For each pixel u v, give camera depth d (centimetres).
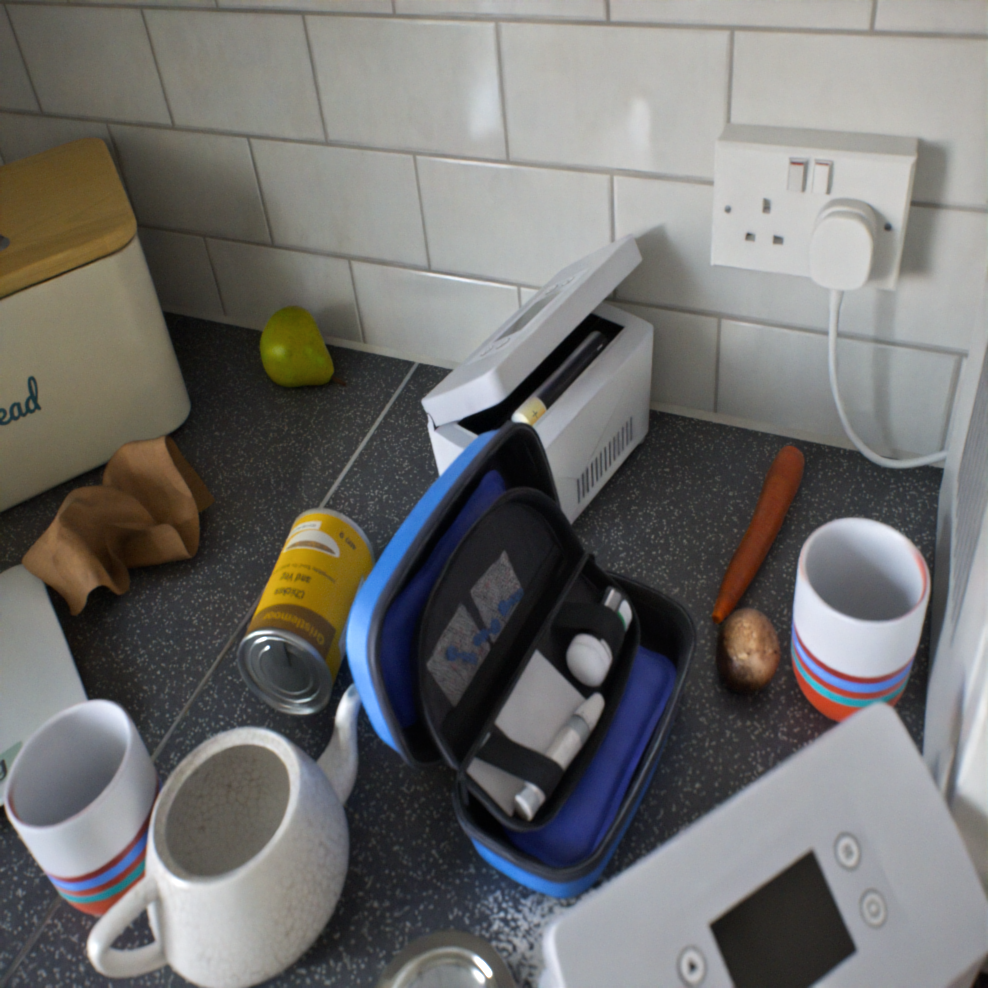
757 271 73.9
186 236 104.7
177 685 73.3
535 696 63.0
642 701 64.9
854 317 75.8
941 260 70.5
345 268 96.9
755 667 64.6
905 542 60.8
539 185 82.0
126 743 61.6
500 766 59.0
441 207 87.7
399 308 96.6
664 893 40.7
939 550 67.8
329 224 94.7
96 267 83.9
